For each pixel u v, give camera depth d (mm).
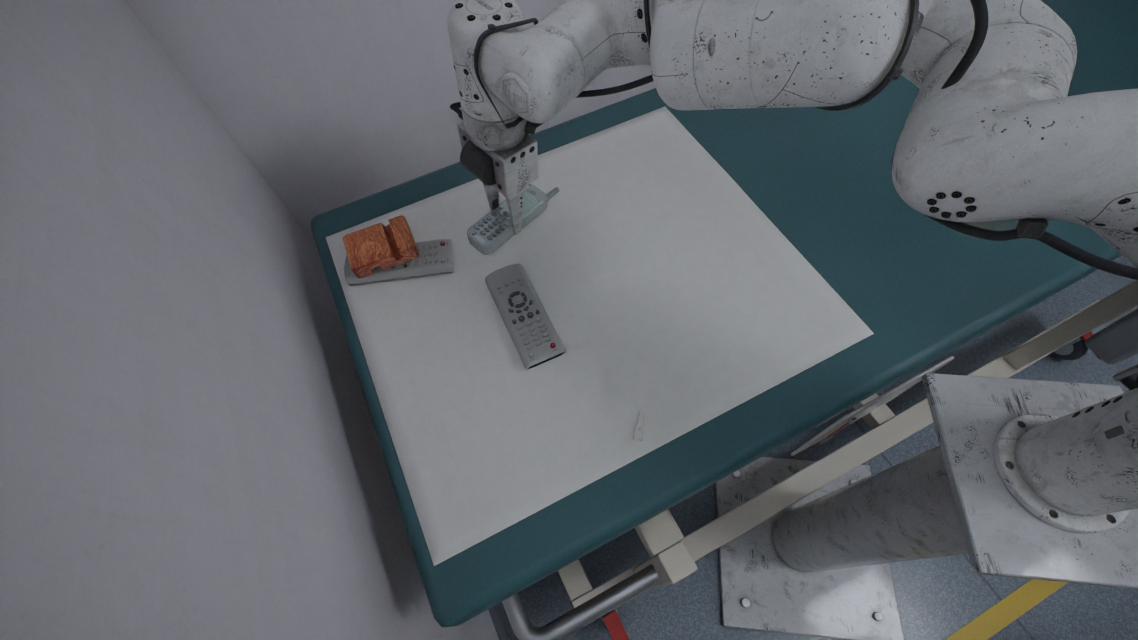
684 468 576
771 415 601
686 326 664
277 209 857
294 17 696
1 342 243
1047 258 691
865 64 308
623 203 771
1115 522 516
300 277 809
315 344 729
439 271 704
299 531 443
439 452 596
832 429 734
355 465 665
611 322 671
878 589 1153
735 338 652
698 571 1197
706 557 1211
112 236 367
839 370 625
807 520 1024
